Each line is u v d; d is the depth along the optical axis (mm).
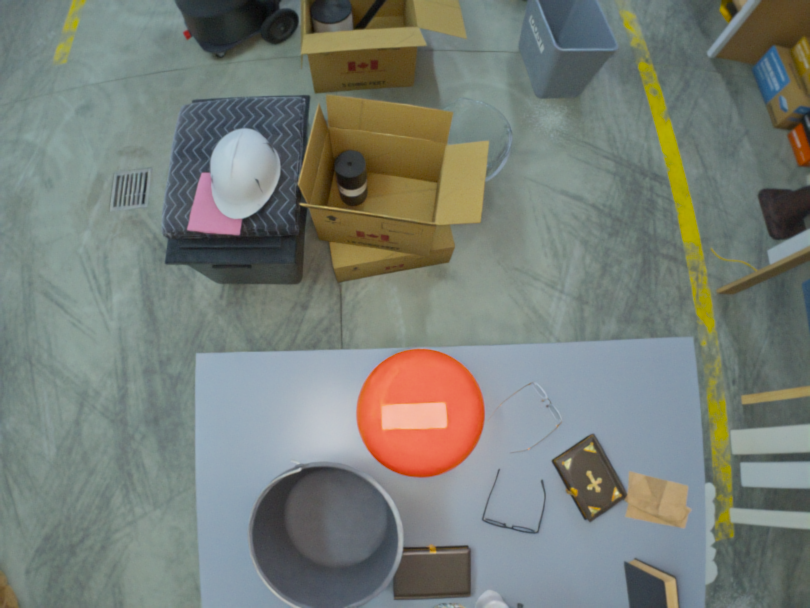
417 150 1741
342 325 2037
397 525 933
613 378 1265
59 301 2030
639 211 2171
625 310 2076
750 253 2150
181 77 2266
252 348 2011
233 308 2041
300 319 2038
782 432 1707
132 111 2225
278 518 1116
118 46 2310
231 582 1143
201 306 2040
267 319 2035
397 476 1207
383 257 1898
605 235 2142
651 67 2347
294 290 2061
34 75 2278
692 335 2062
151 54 2296
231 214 1547
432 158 1778
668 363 1276
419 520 1187
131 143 2188
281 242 1663
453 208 1598
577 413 1245
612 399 1254
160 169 2162
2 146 2187
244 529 1171
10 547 1802
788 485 1684
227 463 1203
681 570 1164
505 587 1156
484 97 2266
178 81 2261
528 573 1164
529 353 1273
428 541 1177
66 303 2029
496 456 1221
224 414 1226
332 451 1216
